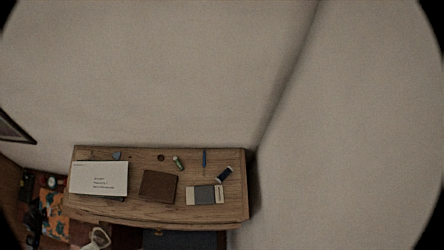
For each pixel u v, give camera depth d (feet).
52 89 1.285
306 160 1.097
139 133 1.946
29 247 1.728
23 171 3.399
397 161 0.434
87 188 1.781
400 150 0.425
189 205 1.939
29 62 0.996
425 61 0.306
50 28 0.828
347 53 0.686
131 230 4.199
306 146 1.104
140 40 1.034
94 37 0.964
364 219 0.548
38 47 0.915
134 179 2.037
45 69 1.092
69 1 0.726
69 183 1.925
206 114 1.698
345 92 0.729
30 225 1.922
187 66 1.234
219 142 2.155
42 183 3.242
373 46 0.524
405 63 0.388
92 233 2.974
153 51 1.113
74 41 0.956
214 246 3.918
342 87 0.749
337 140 0.795
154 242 3.876
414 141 0.369
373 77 0.549
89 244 2.814
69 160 2.702
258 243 2.034
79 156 2.110
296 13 0.908
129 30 0.967
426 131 0.323
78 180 1.811
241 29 1.012
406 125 0.404
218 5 0.885
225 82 1.373
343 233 0.657
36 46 0.903
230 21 0.968
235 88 1.429
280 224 1.431
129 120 1.736
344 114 0.743
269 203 1.761
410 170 0.373
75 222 3.065
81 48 1.012
